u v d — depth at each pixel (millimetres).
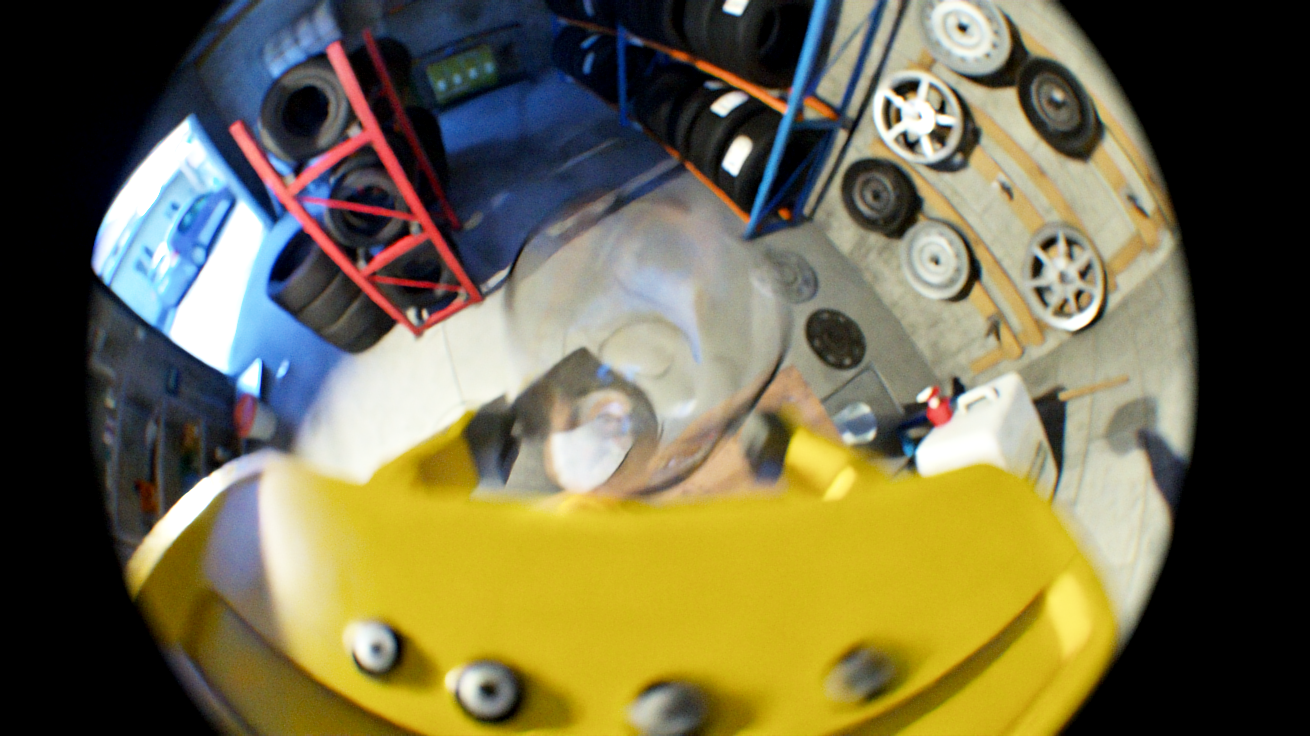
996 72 361
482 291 1748
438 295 1584
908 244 1256
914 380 1558
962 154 797
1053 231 478
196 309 1929
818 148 1469
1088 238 354
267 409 1328
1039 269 694
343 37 1227
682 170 2187
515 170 2213
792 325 1676
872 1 627
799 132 1304
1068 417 419
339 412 1448
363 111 594
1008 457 357
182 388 764
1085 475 242
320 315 1156
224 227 2851
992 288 999
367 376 1539
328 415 1437
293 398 1465
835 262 1872
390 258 1146
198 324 1797
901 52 740
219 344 1648
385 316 1580
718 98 1410
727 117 1391
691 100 1580
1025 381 831
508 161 2275
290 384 1503
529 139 2414
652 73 1737
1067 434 388
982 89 514
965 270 992
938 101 763
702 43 1118
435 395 1505
